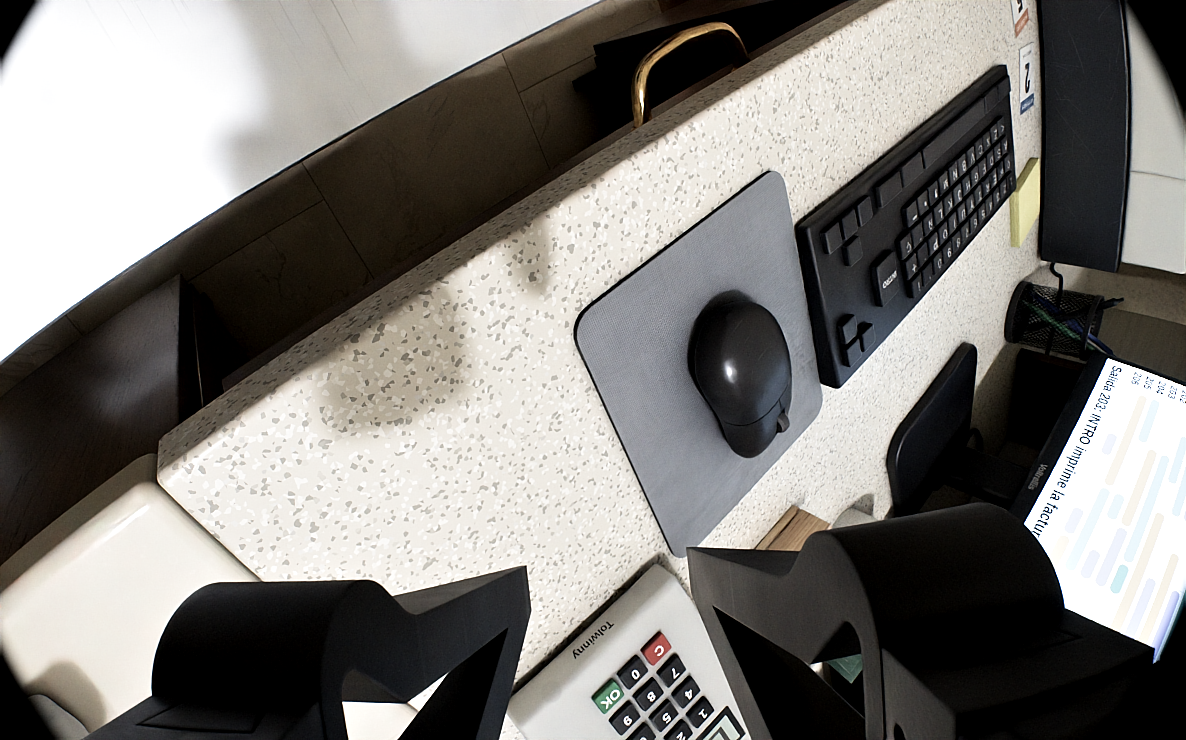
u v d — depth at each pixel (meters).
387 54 0.285
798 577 0.064
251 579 0.214
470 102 0.971
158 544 0.188
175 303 0.535
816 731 0.076
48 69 0.201
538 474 0.284
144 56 0.223
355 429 0.223
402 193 0.945
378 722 0.265
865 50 0.357
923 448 0.567
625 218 0.275
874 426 0.505
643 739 0.317
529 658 0.316
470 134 0.986
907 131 0.413
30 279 0.218
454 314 0.235
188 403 0.314
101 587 0.179
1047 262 0.741
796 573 0.064
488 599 0.096
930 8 0.395
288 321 0.890
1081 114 0.556
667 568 0.371
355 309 0.241
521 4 0.320
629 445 0.313
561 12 0.336
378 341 0.219
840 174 0.373
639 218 0.280
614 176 0.265
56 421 0.376
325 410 0.214
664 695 0.330
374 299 0.242
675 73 0.871
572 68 1.068
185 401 0.310
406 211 0.956
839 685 0.623
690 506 0.361
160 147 0.238
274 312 0.874
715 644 0.103
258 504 0.207
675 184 0.288
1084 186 0.599
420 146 0.941
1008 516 0.053
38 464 0.314
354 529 0.233
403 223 0.959
